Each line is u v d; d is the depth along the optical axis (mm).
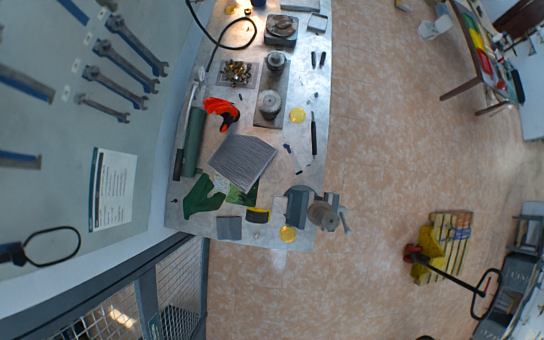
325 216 488
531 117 1466
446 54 1855
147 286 612
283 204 695
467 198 1637
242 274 1573
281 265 1585
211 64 855
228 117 702
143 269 602
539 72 1018
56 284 195
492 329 877
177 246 934
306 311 1525
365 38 1840
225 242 1607
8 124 113
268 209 784
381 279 1555
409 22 1897
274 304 1536
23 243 124
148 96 551
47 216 208
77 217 296
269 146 772
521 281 835
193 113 744
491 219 1593
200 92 747
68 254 248
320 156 808
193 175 749
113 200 433
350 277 1565
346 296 1540
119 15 301
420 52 1840
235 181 733
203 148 811
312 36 874
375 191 1657
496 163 1684
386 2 1930
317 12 893
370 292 1540
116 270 437
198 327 1229
